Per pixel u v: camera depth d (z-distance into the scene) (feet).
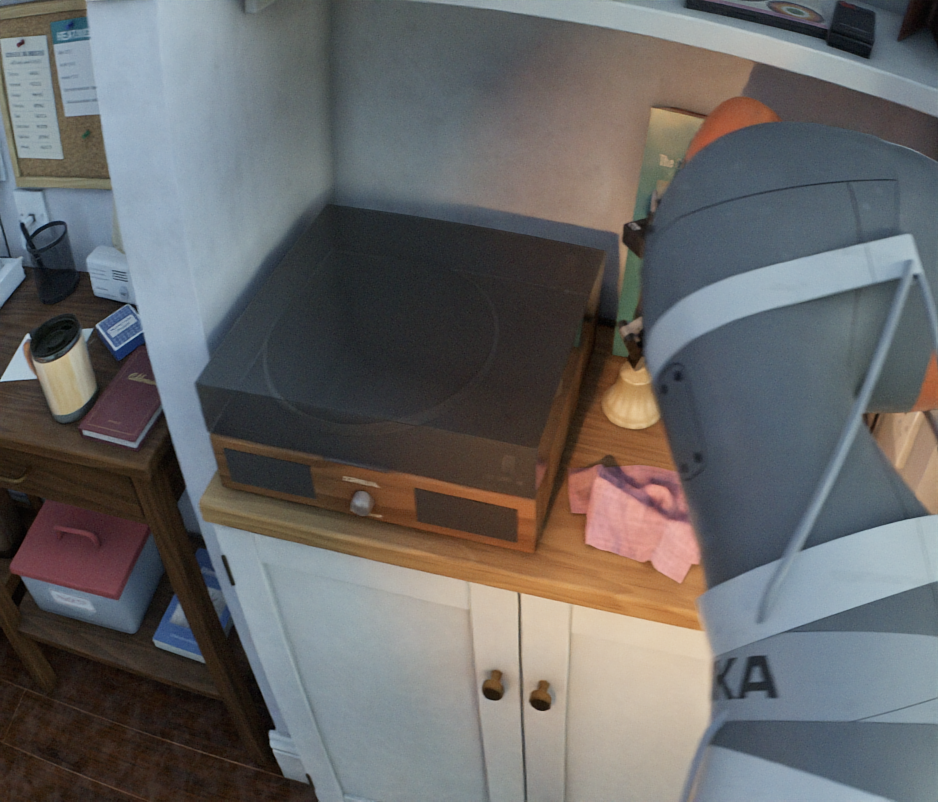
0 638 4.266
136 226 2.110
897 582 1.151
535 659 3.306
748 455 1.176
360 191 3.303
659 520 3.097
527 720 3.629
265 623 3.194
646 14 2.186
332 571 2.949
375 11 2.721
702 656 3.264
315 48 2.681
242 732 4.345
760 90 3.088
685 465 1.267
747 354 1.176
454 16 2.786
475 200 3.391
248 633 3.695
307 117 2.810
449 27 2.817
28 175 2.846
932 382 1.369
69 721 4.219
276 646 3.309
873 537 1.147
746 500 1.183
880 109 3.137
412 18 2.767
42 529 3.810
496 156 3.248
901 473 3.233
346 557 2.893
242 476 2.622
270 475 2.623
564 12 2.165
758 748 1.143
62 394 2.626
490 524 2.803
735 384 1.178
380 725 3.777
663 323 1.235
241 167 2.414
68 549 3.818
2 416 2.623
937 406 1.451
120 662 3.995
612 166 3.314
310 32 2.594
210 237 2.336
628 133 3.210
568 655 3.293
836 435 1.190
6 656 4.223
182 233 2.161
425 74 2.949
